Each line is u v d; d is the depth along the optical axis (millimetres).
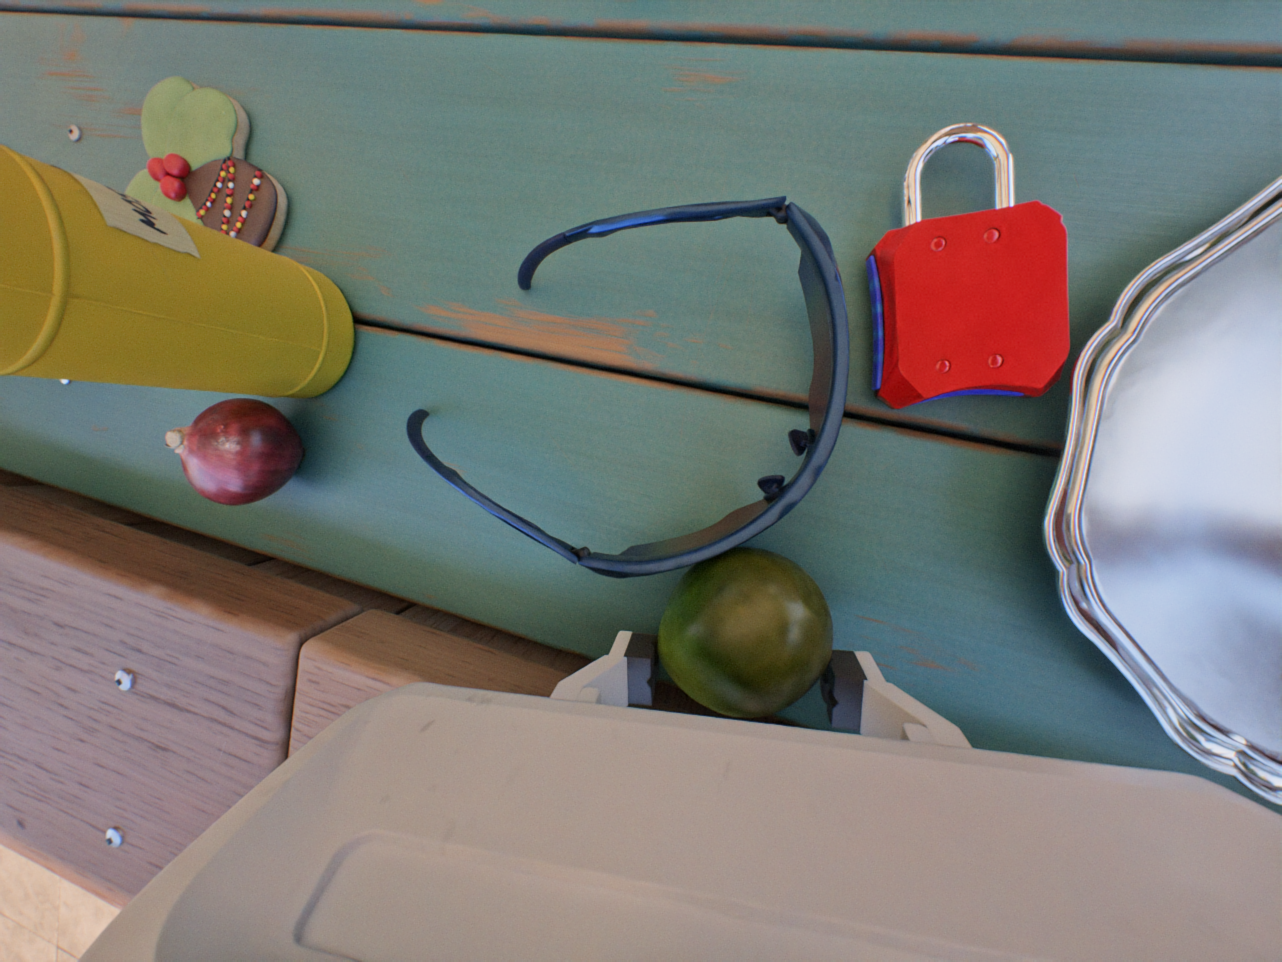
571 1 165
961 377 130
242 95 198
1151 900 63
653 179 164
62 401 237
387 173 186
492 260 180
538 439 182
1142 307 121
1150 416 125
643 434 173
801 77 151
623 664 136
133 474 230
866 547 159
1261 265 117
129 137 213
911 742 93
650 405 171
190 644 163
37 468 245
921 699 159
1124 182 135
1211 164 131
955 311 129
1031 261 124
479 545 191
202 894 62
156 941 55
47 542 181
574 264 173
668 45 159
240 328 149
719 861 70
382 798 82
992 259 126
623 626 181
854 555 160
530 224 175
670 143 162
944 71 143
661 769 86
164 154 199
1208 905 62
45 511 206
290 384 179
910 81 145
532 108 171
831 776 84
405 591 201
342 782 85
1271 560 123
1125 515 128
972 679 155
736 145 157
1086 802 78
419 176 183
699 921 64
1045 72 137
